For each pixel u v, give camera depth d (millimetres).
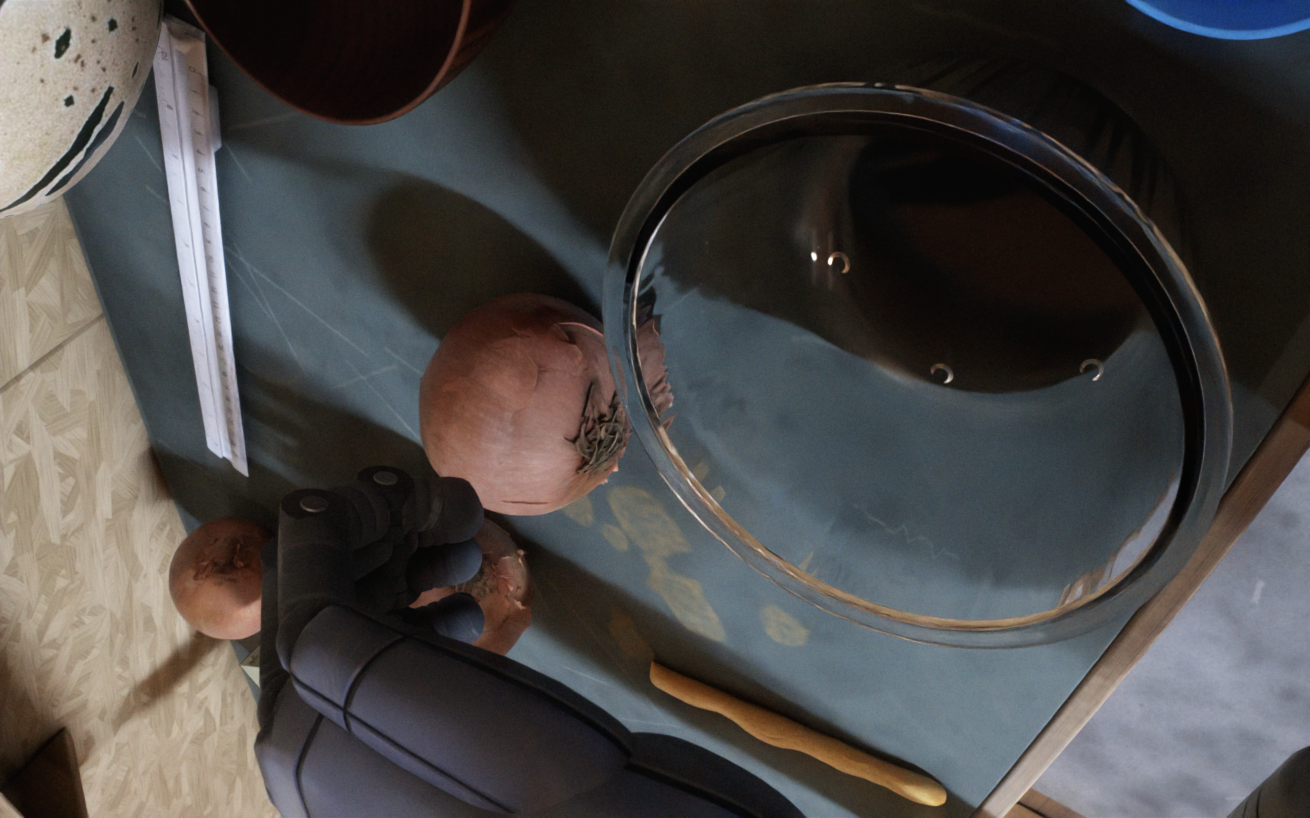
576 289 355
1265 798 468
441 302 398
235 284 468
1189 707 1452
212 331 495
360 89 271
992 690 379
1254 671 1339
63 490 603
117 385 604
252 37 271
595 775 154
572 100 300
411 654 168
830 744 451
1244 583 1256
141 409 622
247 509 635
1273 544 1194
